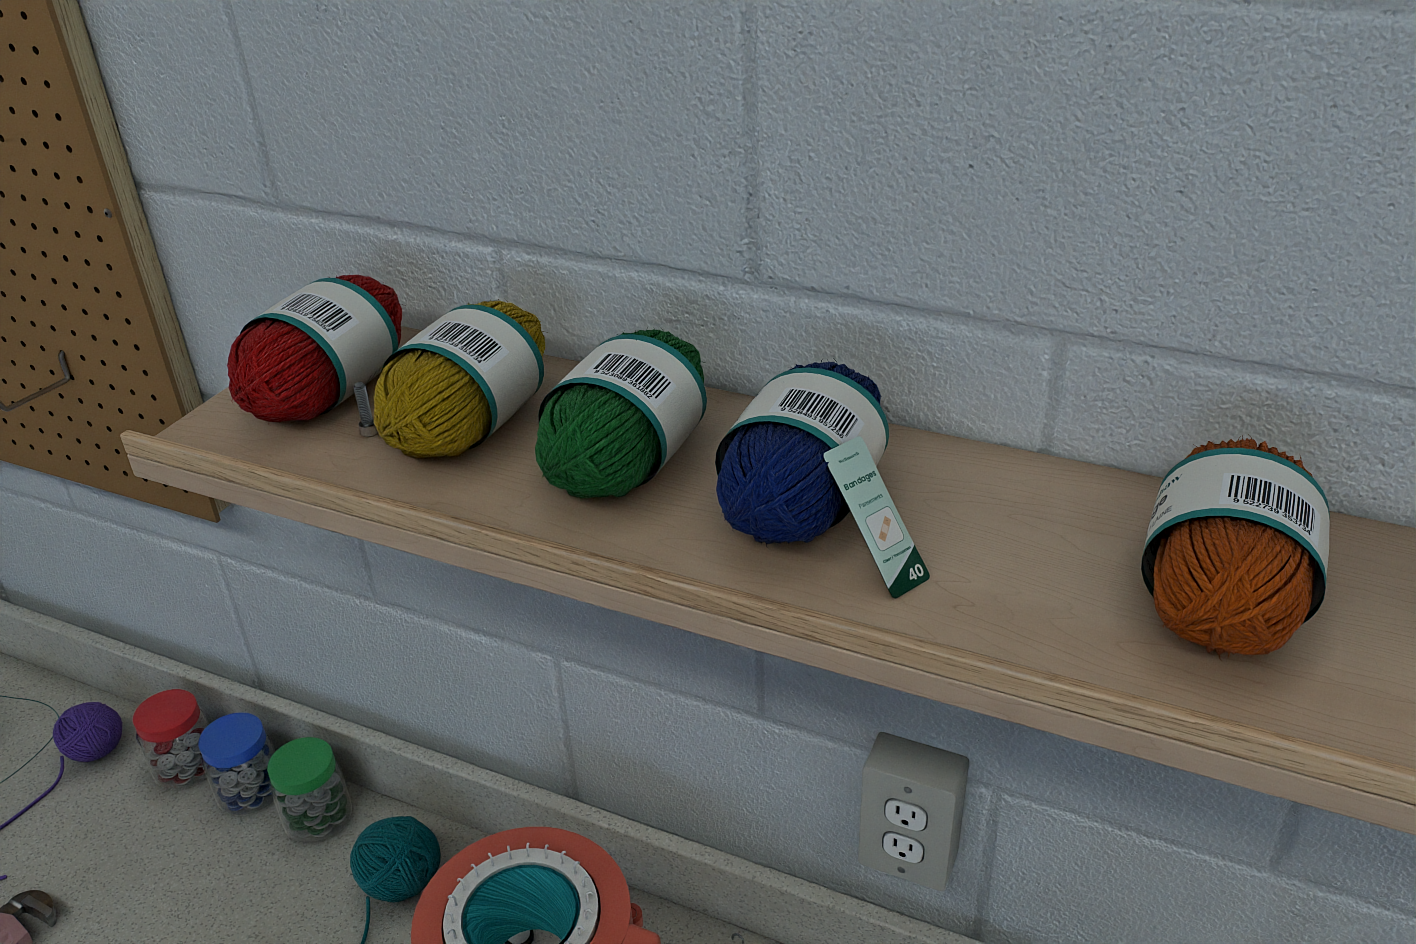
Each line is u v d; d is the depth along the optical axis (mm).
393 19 805
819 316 789
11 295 1093
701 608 654
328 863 1209
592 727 1127
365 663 1229
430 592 1121
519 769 1214
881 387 798
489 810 1206
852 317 779
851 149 719
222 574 1259
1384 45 578
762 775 1060
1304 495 609
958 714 924
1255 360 685
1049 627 636
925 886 1048
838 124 714
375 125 858
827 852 1079
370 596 1168
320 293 828
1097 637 628
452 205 867
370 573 1151
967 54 661
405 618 1159
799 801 1058
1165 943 962
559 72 773
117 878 1204
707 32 717
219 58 886
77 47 919
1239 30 600
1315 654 612
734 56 718
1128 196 666
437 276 909
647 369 732
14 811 1279
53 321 1088
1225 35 604
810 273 775
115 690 1410
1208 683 598
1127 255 683
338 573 1166
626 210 808
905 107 692
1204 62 614
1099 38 629
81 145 949
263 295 1001
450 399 744
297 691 1315
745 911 1113
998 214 702
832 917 1063
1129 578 666
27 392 1166
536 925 1036
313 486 742
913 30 667
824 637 627
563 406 712
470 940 965
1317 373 676
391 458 792
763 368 829
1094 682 601
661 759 1109
